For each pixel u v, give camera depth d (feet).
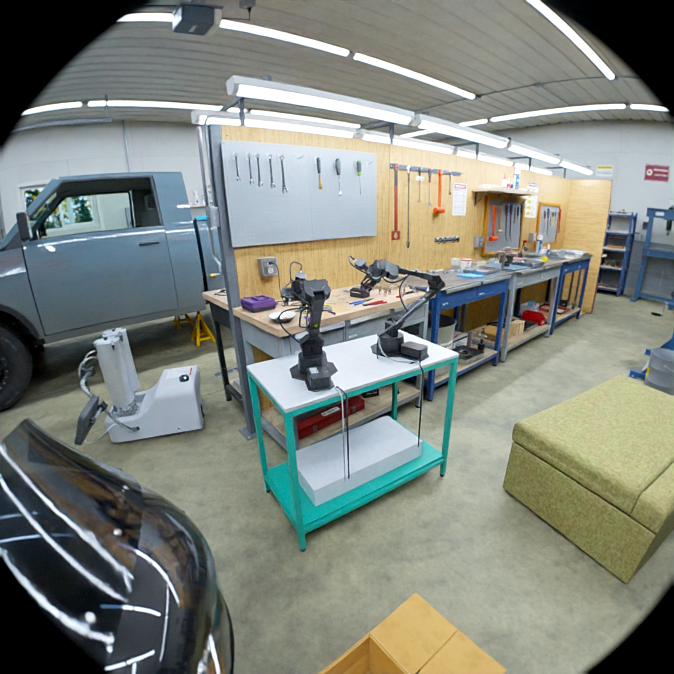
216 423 8.274
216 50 10.715
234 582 4.521
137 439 7.664
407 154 8.456
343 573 4.660
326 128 7.851
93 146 16.816
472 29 9.609
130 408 7.738
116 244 9.527
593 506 4.421
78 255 8.965
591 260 15.459
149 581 1.214
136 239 9.837
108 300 9.766
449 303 8.311
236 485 6.325
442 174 9.459
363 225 8.114
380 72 13.607
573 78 12.807
